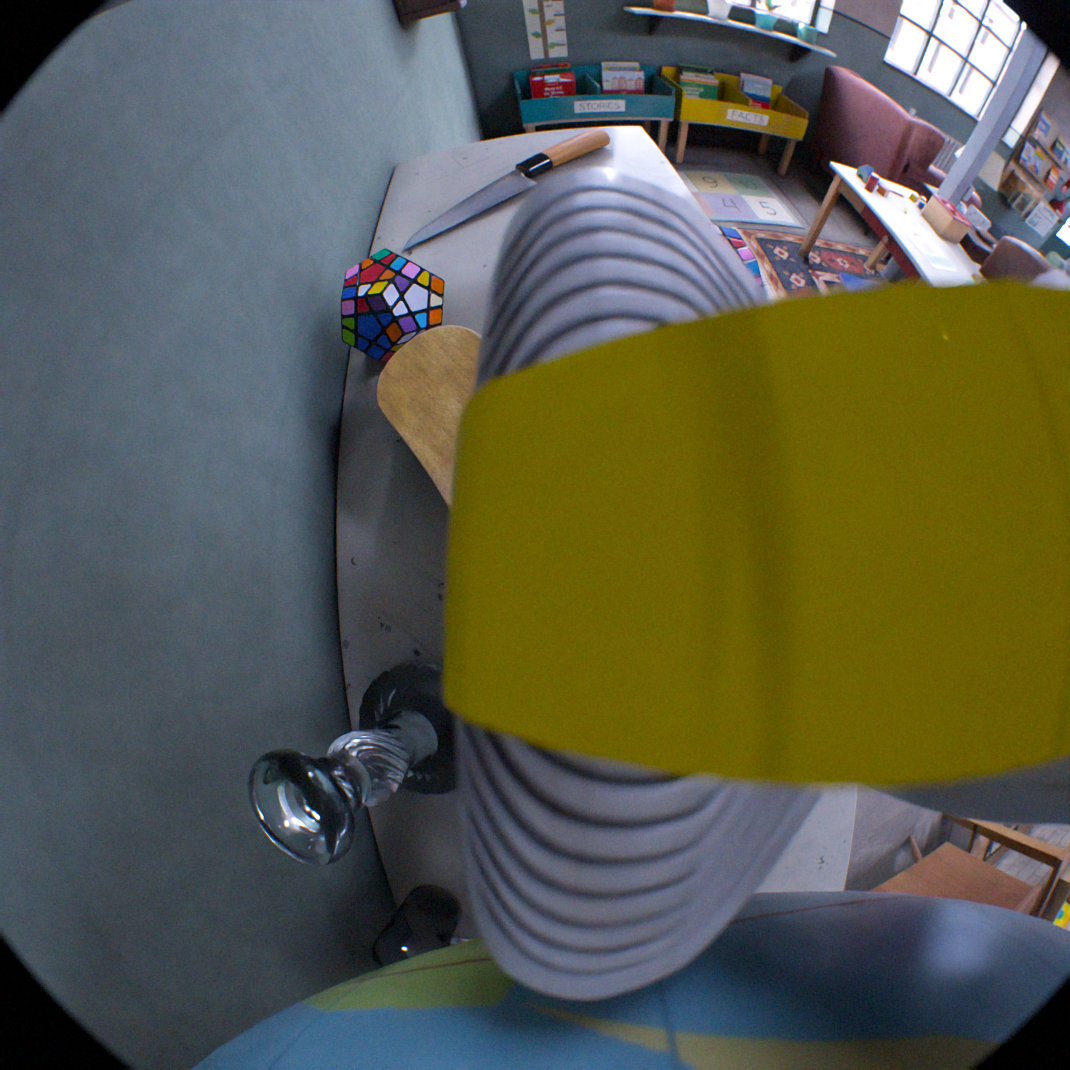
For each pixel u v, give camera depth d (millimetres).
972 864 408
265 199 150
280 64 101
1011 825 483
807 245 1274
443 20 542
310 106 159
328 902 130
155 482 105
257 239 153
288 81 120
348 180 251
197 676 113
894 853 776
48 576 51
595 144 305
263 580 170
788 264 1340
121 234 61
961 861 458
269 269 171
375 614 228
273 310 181
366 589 232
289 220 181
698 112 1196
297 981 74
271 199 156
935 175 771
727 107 1131
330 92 177
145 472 100
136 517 94
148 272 84
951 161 951
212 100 69
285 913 99
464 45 944
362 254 298
